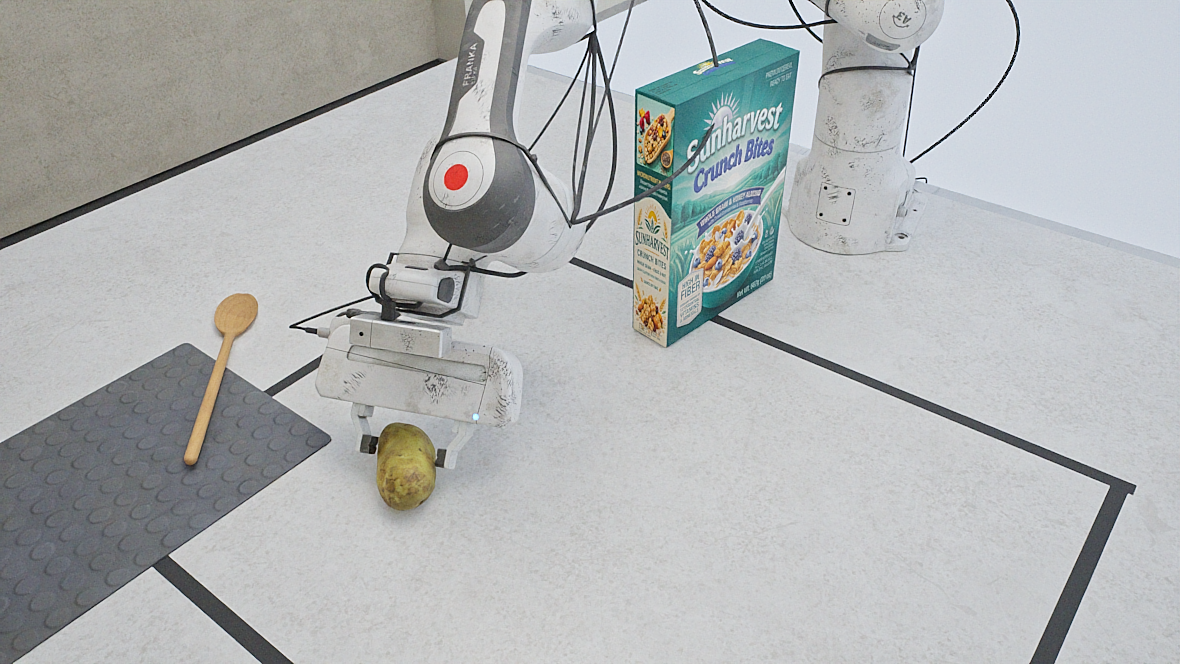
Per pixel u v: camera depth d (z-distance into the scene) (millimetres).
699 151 939
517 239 808
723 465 927
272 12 3441
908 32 998
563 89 1683
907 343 1081
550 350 1077
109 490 905
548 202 822
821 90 1165
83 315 1141
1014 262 1215
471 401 876
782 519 870
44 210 3046
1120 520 865
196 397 1013
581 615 788
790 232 1280
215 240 1278
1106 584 808
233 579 822
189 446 932
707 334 1098
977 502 885
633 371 1045
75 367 1061
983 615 784
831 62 1147
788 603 796
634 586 811
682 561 832
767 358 1061
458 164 775
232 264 1229
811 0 1072
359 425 903
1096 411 985
